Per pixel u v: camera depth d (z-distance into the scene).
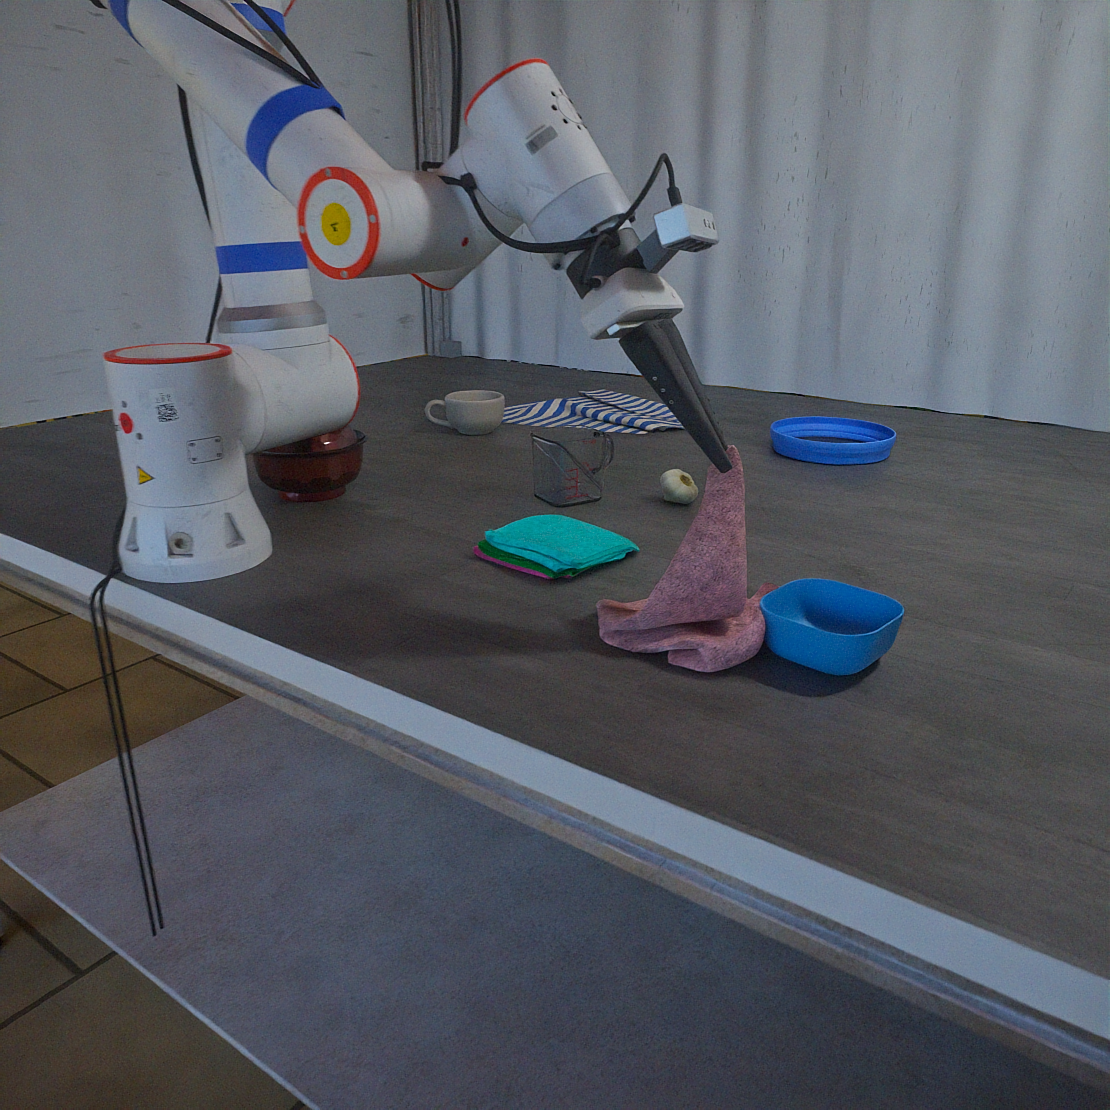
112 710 0.915
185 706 2.440
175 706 2.439
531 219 0.725
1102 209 1.437
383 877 1.476
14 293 1.503
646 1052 1.171
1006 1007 0.494
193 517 0.894
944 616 0.827
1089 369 1.502
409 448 1.400
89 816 1.623
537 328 2.130
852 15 1.561
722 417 1.609
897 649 0.765
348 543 1.004
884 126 1.575
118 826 1.597
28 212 1.492
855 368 1.722
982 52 1.464
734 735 0.640
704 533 0.737
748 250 1.782
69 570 0.961
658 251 0.711
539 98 0.701
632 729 0.647
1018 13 1.427
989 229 1.535
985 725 0.653
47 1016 1.505
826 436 1.453
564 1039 1.189
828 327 1.738
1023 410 1.581
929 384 1.667
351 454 1.134
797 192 1.704
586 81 1.877
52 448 1.398
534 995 1.256
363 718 0.747
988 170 1.507
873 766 0.605
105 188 1.579
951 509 1.120
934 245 1.596
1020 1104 1.104
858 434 1.435
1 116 1.432
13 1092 1.376
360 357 2.122
